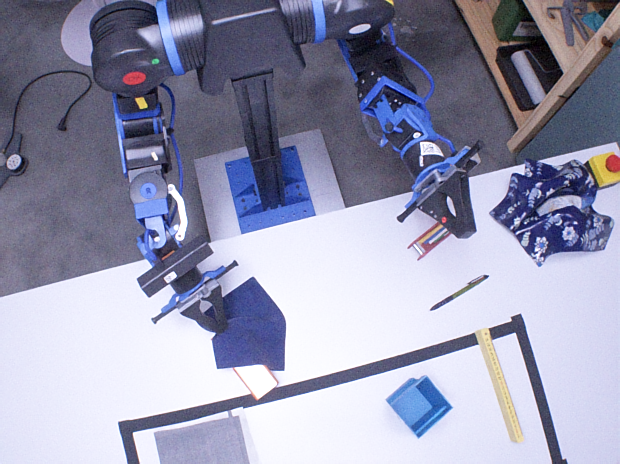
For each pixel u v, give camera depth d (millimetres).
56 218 1782
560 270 961
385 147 1844
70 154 1854
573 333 925
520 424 879
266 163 994
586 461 853
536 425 877
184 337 933
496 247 975
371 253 975
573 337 922
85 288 961
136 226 1770
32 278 1719
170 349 927
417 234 984
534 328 929
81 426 886
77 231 1767
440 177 657
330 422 888
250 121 834
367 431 883
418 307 945
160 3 568
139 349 927
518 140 1747
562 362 909
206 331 936
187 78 1938
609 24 1092
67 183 1820
